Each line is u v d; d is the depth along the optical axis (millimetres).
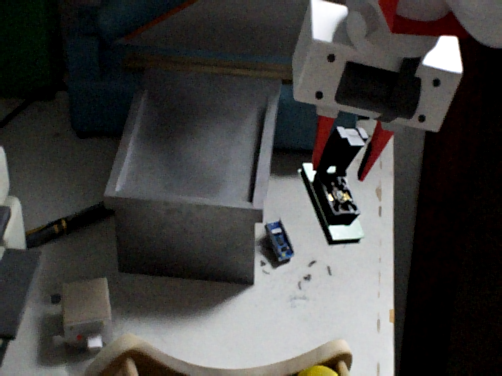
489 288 2140
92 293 985
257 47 1375
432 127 818
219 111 1117
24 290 900
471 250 2219
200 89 1145
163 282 1042
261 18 1352
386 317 1012
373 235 1095
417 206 1478
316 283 1044
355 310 1018
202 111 1117
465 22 668
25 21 1203
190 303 1022
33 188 1142
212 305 1021
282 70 1172
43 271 1051
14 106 1248
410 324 1574
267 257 1069
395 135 1421
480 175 2397
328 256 1072
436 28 731
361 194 1141
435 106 804
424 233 1484
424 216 1469
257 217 993
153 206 1000
